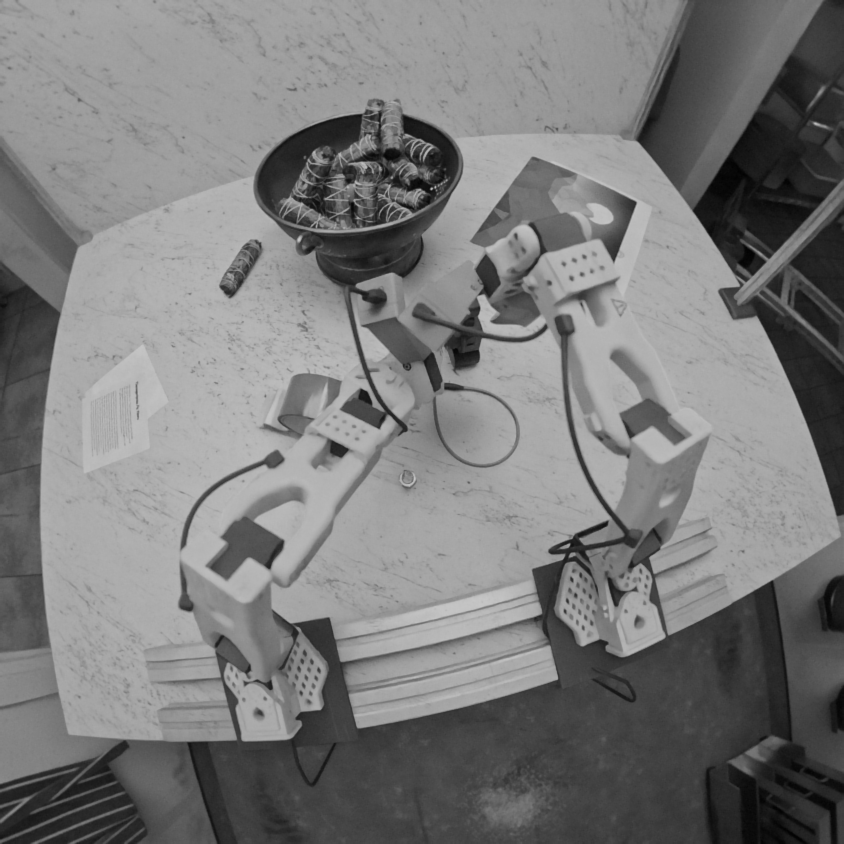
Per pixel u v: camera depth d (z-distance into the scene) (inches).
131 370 21.24
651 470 8.37
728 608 44.73
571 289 8.95
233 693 14.66
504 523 18.69
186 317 22.26
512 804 38.17
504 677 15.43
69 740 21.14
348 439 11.42
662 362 21.21
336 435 11.42
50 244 28.36
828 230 68.73
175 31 14.24
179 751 34.44
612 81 22.80
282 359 21.26
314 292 22.55
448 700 14.93
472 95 23.57
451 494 19.11
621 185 25.80
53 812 15.61
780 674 38.47
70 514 18.64
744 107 31.31
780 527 18.23
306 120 23.00
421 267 23.01
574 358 9.53
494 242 23.57
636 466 8.89
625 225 24.30
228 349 21.51
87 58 13.34
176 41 14.82
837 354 44.72
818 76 35.34
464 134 26.87
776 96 49.38
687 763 38.39
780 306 47.09
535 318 12.52
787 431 19.95
